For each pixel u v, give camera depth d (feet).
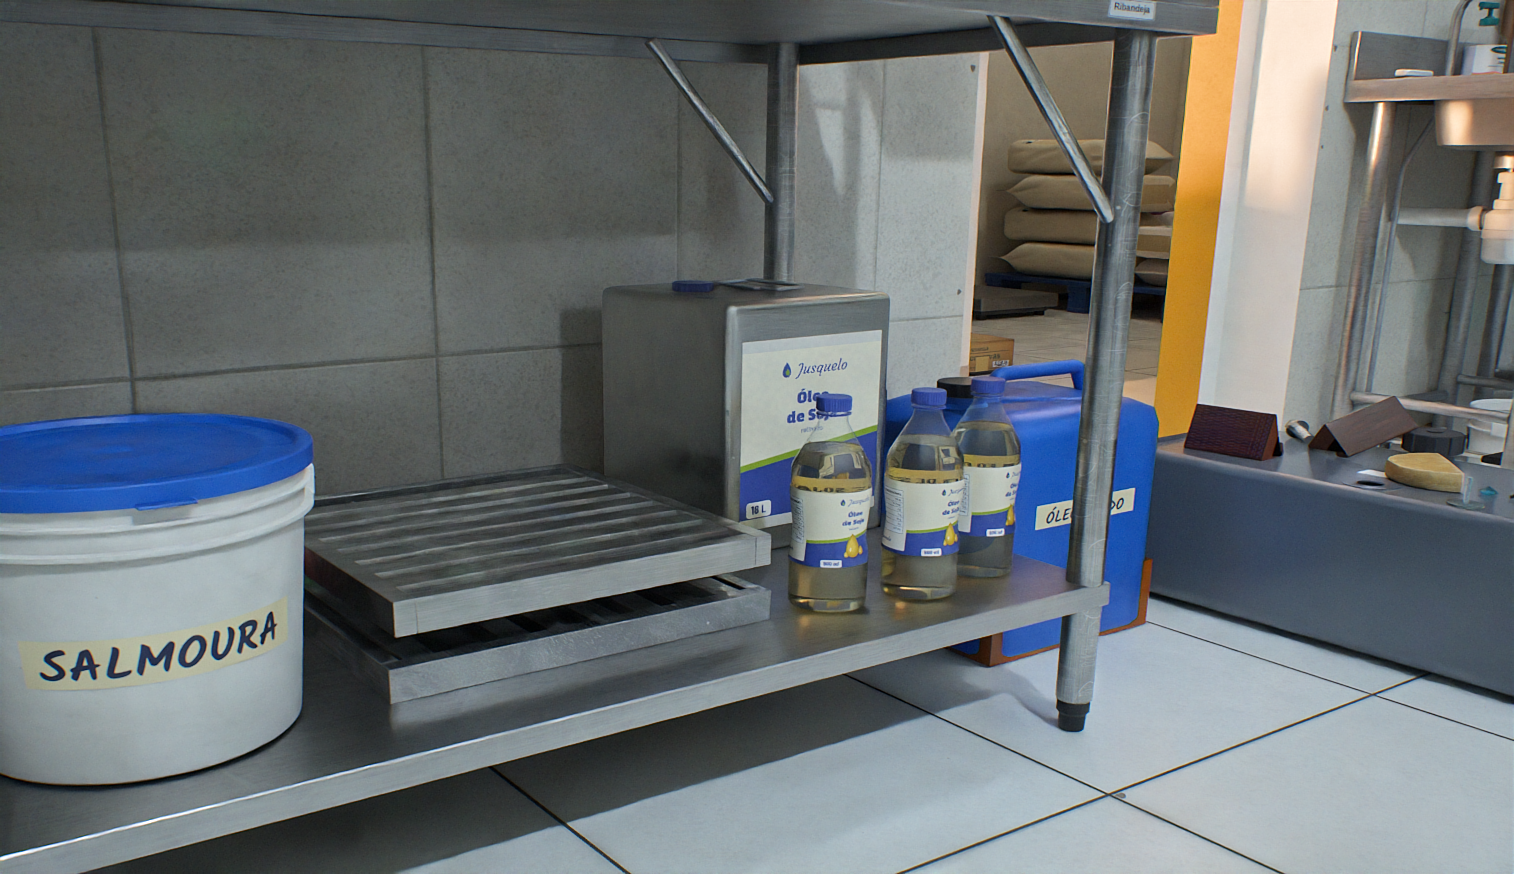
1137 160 4.215
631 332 5.039
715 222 5.784
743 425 4.738
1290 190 8.276
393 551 3.940
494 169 5.157
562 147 5.296
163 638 2.999
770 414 4.803
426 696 3.609
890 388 6.590
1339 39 7.960
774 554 4.940
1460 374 9.161
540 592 3.713
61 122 4.292
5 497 2.799
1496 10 8.841
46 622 2.920
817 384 4.908
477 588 3.599
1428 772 4.492
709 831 4.053
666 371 4.911
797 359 4.821
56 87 4.261
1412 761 4.574
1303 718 4.922
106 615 2.934
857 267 6.290
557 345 5.492
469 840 3.986
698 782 4.371
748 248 5.914
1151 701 5.064
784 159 5.559
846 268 6.254
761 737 4.716
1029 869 3.852
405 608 3.492
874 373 5.072
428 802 4.218
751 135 5.783
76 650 2.945
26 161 4.262
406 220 5.009
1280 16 8.154
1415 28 8.371
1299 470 5.703
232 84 4.553
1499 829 4.110
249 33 4.446
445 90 4.975
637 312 4.988
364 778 3.191
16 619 2.923
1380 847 3.995
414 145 4.958
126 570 2.916
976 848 3.967
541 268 5.369
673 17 4.535
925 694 5.111
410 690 3.576
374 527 4.193
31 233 4.318
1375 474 5.639
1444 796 4.322
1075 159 4.121
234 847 3.933
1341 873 3.846
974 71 6.411
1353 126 8.247
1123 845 3.992
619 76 5.363
